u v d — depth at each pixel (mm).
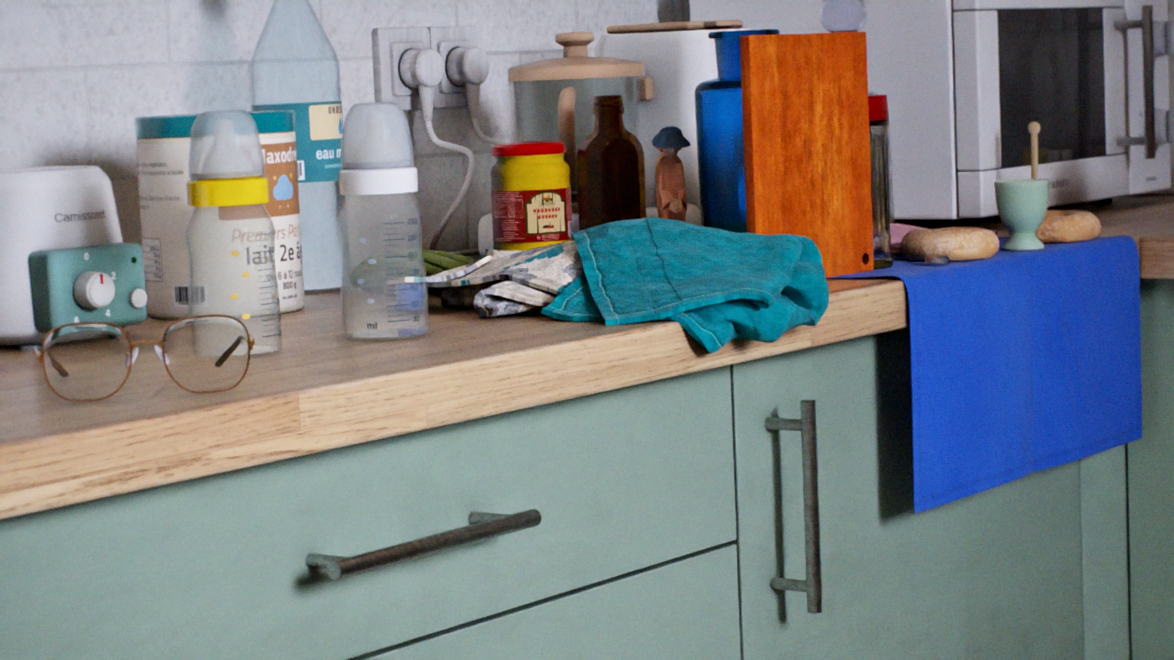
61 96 2198
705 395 1966
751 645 2028
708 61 2468
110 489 1432
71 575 1463
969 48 2626
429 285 2019
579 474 1842
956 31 2633
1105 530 2528
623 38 2518
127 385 1617
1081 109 2827
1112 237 2455
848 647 2145
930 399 2152
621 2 2834
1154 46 2918
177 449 1472
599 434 1860
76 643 1467
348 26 2483
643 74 2419
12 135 2156
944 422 2172
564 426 1826
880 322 2095
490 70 2657
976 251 2266
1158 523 2542
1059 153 2788
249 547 1577
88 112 2224
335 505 1638
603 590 1869
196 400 1526
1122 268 2437
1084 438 2382
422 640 1713
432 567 1715
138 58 2267
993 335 2236
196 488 1539
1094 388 2396
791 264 1951
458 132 2619
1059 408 2340
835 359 2116
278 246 2048
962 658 2303
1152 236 2480
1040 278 2304
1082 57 2825
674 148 2214
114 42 2244
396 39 2524
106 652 1486
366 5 2502
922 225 2771
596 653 1865
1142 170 2937
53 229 1850
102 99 2235
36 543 1442
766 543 2041
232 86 2360
